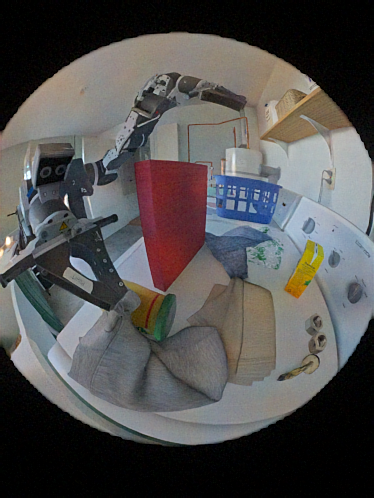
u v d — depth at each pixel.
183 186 0.192
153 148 1.905
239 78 0.456
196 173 0.220
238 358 0.100
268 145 1.016
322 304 0.127
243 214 0.548
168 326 0.135
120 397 0.050
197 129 1.554
